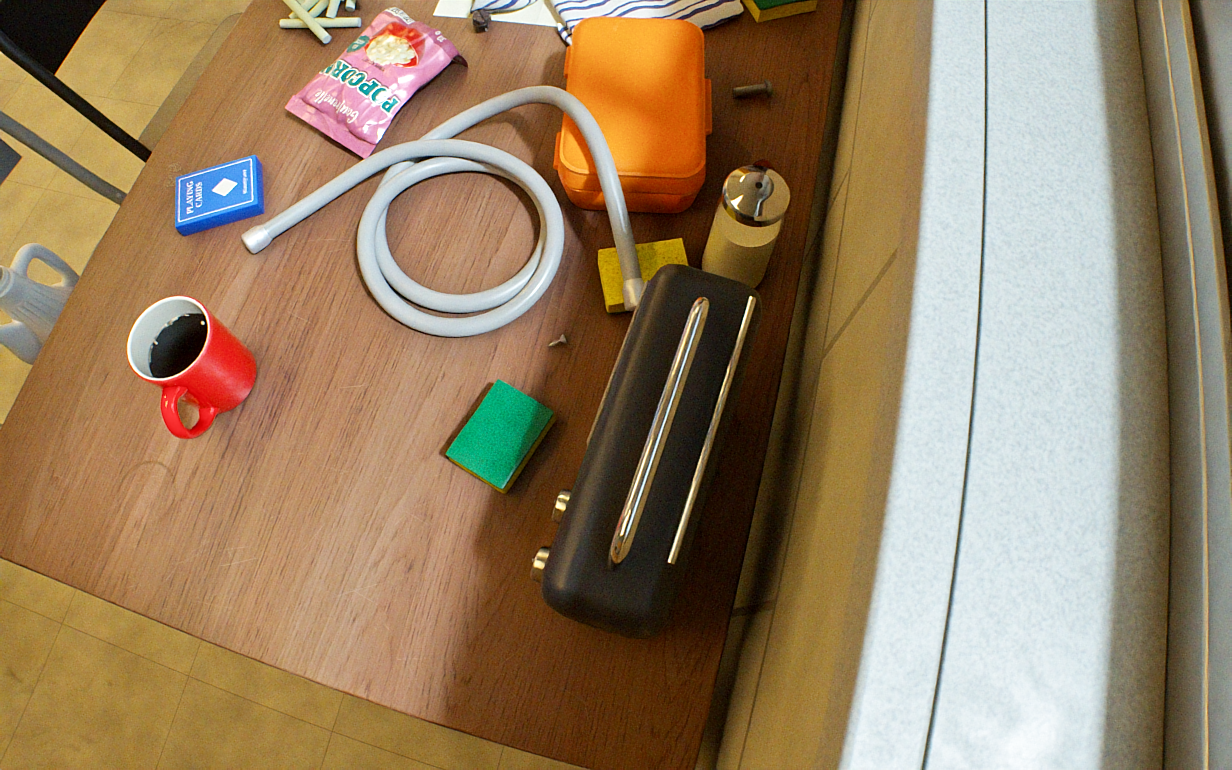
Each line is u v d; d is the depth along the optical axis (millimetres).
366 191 715
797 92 768
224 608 567
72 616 1251
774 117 754
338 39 793
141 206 710
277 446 619
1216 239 252
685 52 690
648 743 538
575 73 679
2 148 861
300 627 564
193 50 1770
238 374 605
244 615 566
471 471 592
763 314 670
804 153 738
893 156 489
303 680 1228
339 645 560
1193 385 247
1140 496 246
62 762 1157
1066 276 279
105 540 584
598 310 669
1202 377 244
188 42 1782
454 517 600
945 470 249
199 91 767
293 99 732
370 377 643
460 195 713
